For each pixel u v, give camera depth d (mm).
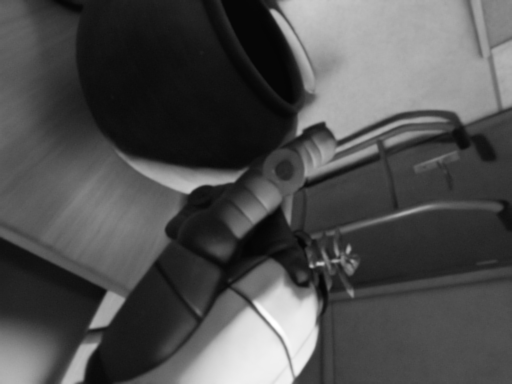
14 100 220
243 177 97
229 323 78
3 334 373
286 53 281
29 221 201
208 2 178
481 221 1241
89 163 252
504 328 1396
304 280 91
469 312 1520
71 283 455
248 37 318
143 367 73
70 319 438
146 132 184
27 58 239
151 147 191
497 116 882
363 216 1334
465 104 886
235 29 316
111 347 76
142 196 284
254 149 211
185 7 174
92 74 181
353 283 1807
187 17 173
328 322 1954
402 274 1645
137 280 251
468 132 935
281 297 84
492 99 863
